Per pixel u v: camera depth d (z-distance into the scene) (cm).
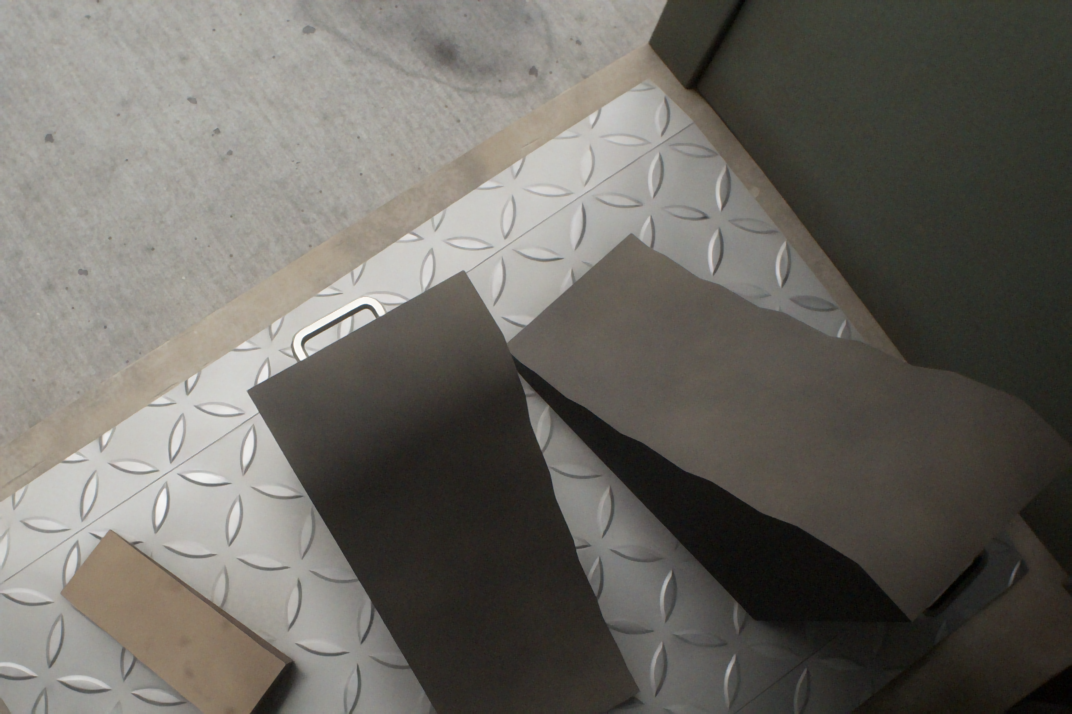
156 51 60.7
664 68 46.2
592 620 38.9
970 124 33.6
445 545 34.1
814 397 34.3
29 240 58.9
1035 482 29.7
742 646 41.8
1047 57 30.8
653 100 45.5
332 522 31.4
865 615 31.6
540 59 61.2
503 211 44.4
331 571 41.8
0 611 41.3
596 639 39.2
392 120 60.4
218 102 60.3
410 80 60.8
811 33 37.3
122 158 59.7
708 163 44.6
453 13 61.5
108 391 43.5
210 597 41.5
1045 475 29.7
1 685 40.9
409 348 29.8
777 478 33.0
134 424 43.1
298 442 29.3
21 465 43.0
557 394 40.9
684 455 35.8
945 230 37.3
